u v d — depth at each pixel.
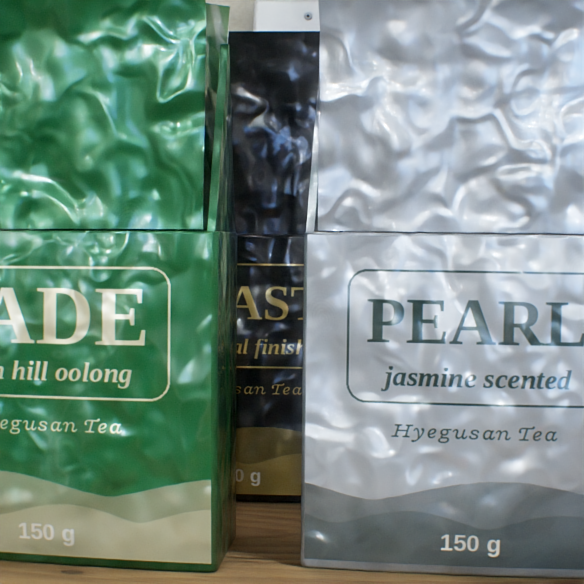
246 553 0.463
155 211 0.428
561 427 0.419
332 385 0.435
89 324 0.429
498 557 0.426
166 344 0.428
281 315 0.553
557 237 0.419
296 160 0.553
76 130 0.429
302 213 0.554
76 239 0.430
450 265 0.425
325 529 0.438
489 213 0.424
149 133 0.427
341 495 0.437
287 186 0.553
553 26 0.416
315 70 0.550
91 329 0.429
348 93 0.433
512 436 0.422
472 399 0.424
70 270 0.429
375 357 0.431
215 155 0.437
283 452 0.558
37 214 0.432
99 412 0.430
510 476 0.423
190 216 0.428
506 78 0.420
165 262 0.427
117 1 0.423
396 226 0.431
